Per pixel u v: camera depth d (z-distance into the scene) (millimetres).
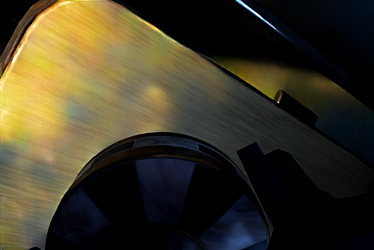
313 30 474
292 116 315
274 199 101
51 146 225
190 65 253
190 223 124
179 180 122
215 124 279
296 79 710
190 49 251
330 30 440
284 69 738
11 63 202
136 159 122
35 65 207
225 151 292
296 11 438
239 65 828
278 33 300
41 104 215
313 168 349
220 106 275
